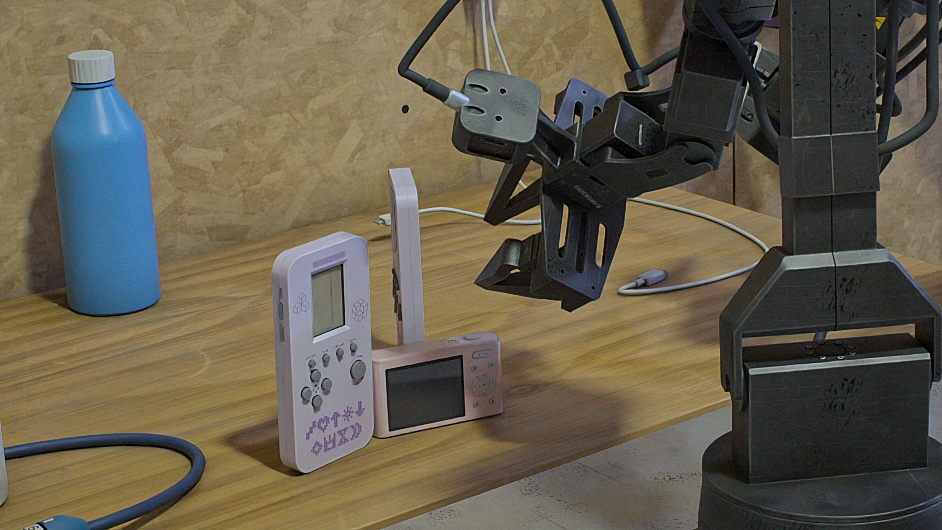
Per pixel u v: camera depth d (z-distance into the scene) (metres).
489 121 1.237
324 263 1.289
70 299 1.634
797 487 0.990
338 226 1.824
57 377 1.501
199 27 1.730
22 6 1.630
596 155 1.251
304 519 1.256
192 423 1.407
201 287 1.681
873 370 0.985
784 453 0.993
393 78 1.861
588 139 1.261
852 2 0.949
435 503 1.274
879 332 1.518
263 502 1.281
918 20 2.267
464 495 1.287
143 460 1.351
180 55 1.725
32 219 1.678
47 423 1.418
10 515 1.279
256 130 1.787
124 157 1.589
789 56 0.953
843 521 0.959
